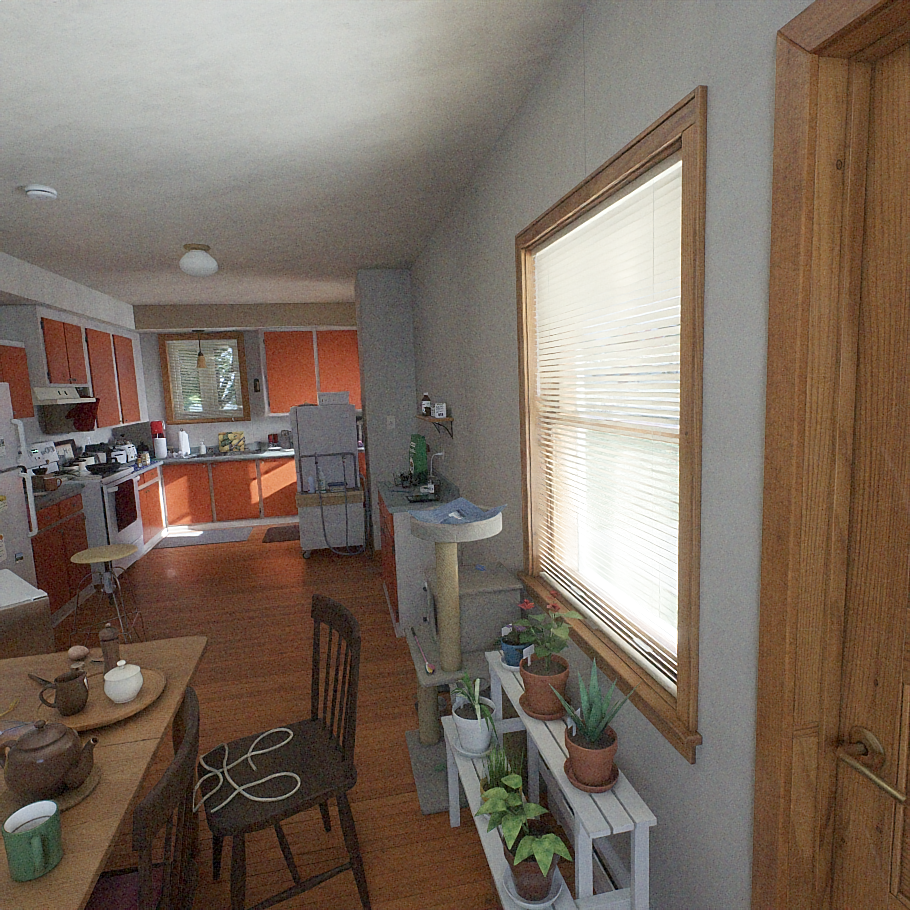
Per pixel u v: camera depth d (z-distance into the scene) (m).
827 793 1.013
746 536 1.079
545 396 2.124
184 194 2.886
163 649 1.901
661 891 1.478
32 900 0.970
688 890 1.354
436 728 2.501
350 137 2.305
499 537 2.764
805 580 0.962
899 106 0.827
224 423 7.119
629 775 1.609
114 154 2.372
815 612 0.974
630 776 1.603
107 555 3.291
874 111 0.865
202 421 7.031
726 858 1.205
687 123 1.142
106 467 5.092
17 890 0.991
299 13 1.528
